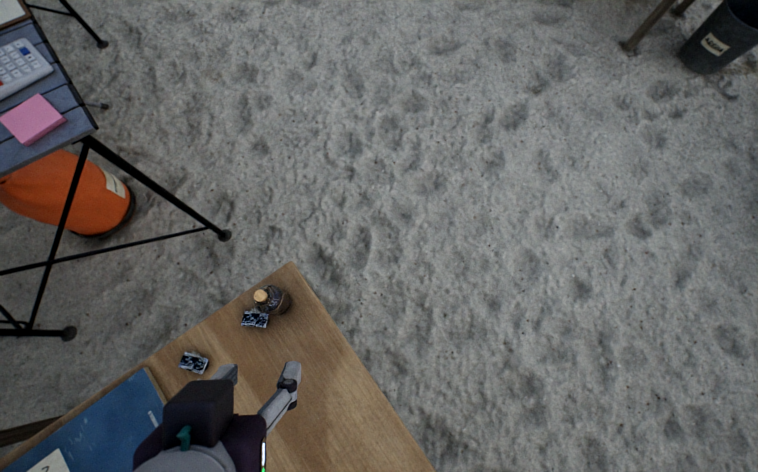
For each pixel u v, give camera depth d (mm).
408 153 1465
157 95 1493
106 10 1638
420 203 1390
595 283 1318
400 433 467
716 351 1256
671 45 1768
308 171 1410
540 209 1411
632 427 1155
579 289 1306
